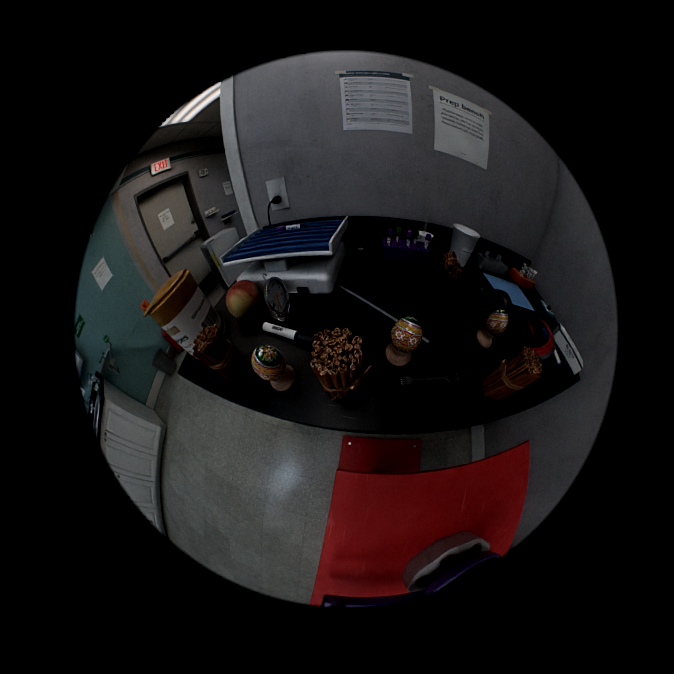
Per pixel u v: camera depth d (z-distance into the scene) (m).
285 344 0.270
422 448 0.794
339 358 0.139
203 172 0.939
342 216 0.482
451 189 0.330
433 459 0.731
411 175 0.334
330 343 0.149
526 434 0.317
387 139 0.247
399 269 0.383
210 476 0.587
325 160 0.327
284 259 0.292
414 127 0.188
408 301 0.308
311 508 0.574
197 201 1.160
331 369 0.139
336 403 0.206
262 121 0.167
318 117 0.191
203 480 0.539
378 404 0.202
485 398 0.182
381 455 0.793
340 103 0.145
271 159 0.307
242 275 0.327
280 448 0.836
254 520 0.437
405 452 0.786
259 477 0.682
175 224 1.024
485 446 0.592
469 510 0.089
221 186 1.459
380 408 0.198
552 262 0.245
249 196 0.412
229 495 0.529
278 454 0.808
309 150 0.295
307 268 0.311
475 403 0.181
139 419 0.388
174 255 1.196
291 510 0.550
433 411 0.187
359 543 0.089
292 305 0.331
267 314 0.320
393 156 0.294
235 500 0.514
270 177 0.364
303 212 0.486
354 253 0.466
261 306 0.338
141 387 0.688
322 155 0.312
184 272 0.185
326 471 0.750
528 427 0.323
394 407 0.197
